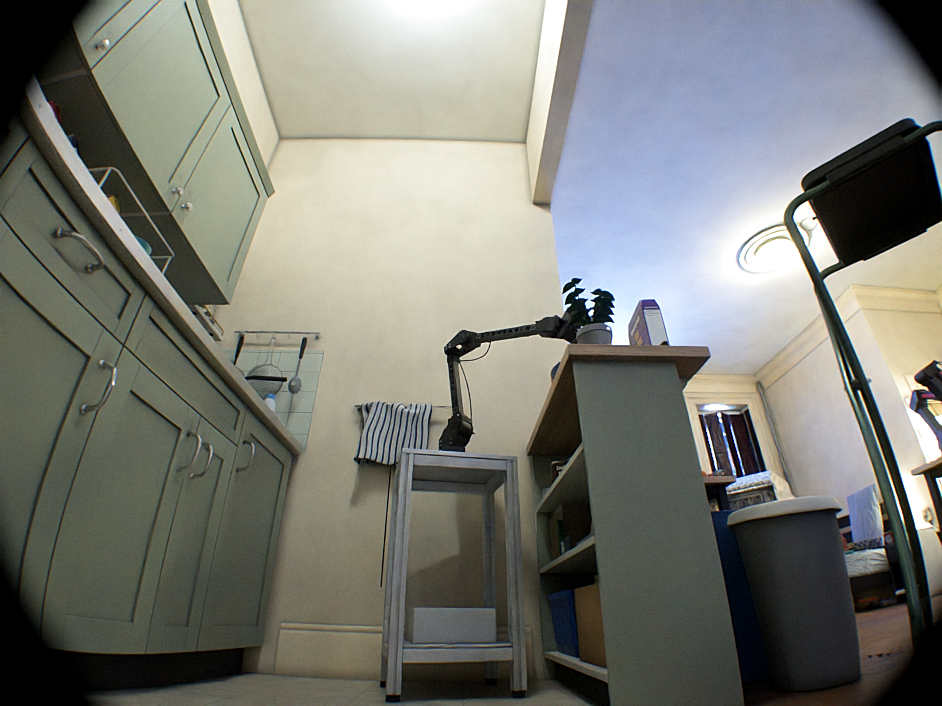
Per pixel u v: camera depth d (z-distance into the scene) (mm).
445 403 2185
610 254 4278
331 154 3106
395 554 1352
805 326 5346
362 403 2164
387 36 2602
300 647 1617
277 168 3011
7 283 627
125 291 939
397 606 1287
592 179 3543
